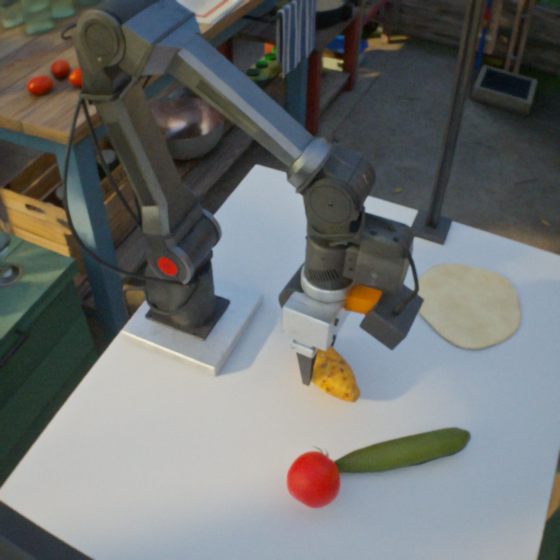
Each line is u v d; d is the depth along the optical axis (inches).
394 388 31.28
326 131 113.14
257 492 27.37
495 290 35.62
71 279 58.04
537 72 134.28
